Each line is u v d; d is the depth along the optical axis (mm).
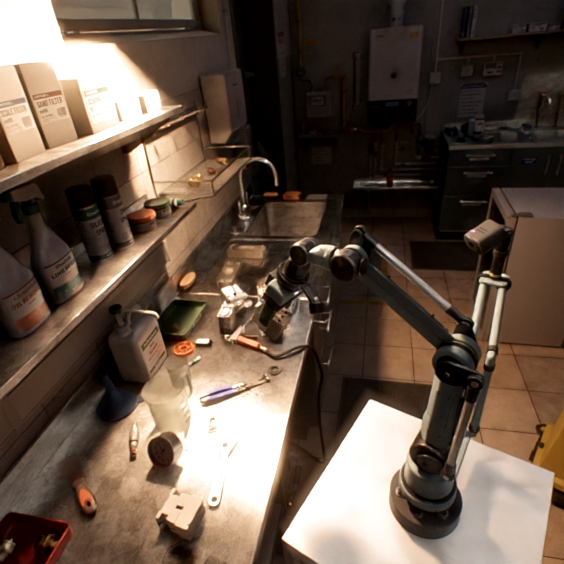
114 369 1363
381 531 928
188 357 1411
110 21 1455
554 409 2174
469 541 896
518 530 907
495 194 2500
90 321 1209
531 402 2225
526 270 2334
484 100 3686
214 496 966
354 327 2901
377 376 2482
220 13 2157
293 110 4041
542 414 2154
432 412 778
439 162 3958
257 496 967
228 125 2011
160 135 1613
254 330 1509
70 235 1162
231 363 1367
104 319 1272
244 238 2202
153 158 1571
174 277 1744
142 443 1123
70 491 1018
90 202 1056
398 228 4215
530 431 2074
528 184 3448
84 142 915
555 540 1643
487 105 3702
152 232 1279
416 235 4046
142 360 1268
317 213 2599
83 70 1192
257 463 1041
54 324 890
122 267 1093
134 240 1239
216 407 1210
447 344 712
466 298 3084
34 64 827
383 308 3064
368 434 1150
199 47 1931
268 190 3862
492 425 2122
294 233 2701
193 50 1872
